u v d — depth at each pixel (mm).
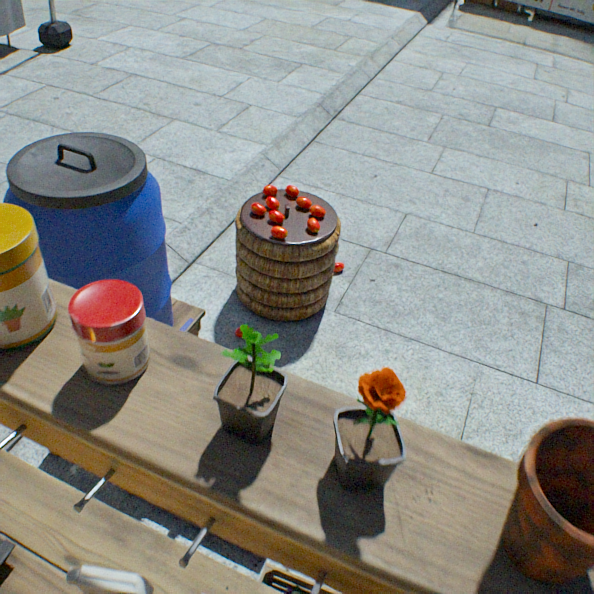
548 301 2846
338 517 414
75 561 880
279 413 480
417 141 4143
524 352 2550
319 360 2406
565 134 4493
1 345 498
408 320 2649
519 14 7544
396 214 3356
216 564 900
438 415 2237
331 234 2361
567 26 7438
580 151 4273
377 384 377
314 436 466
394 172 3753
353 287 2801
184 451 445
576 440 387
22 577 848
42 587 840
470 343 2566
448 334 2599
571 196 3707
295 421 475
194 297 2646
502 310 2761
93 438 453
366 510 420
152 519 1818
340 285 2806
